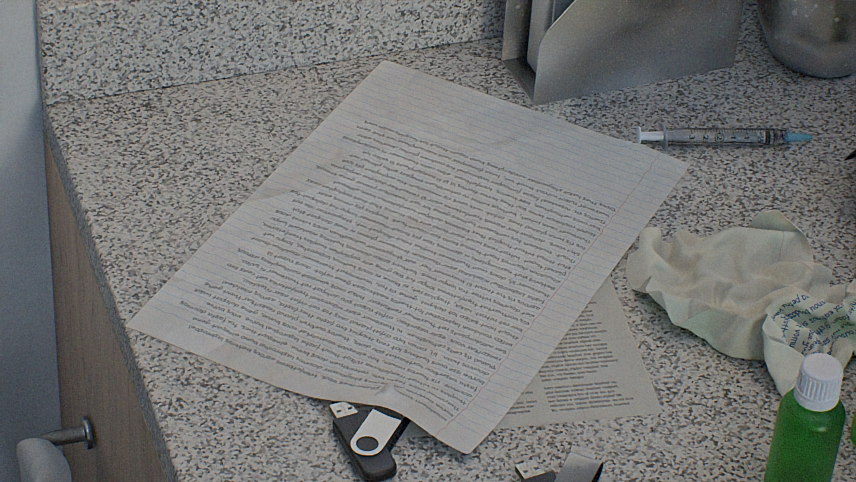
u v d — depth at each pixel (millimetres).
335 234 1330
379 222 1341
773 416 1229
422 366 1244
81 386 1469
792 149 1417
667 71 1464
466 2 1471
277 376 1234
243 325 1265
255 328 1264
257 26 1430
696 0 1437
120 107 1418
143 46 1412
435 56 1477
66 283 1457
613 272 1316
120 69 1417
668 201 1370
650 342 1271
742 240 1319
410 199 1359
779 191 1383
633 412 1226
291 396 1224
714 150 1412
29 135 1447
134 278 1293
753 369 1257
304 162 1382
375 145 1399
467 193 1366
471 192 1367
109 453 1397
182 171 1371
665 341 1272
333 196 1358
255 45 1438
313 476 1178
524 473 1175
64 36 1389
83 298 1395
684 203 1369
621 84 1456
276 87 1442
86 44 1397
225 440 1195
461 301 1289
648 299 1299
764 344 1233
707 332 1269
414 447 1198
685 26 1447
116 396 1331
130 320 1264
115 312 1283
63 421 1588
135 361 1243
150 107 1420
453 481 1180
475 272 1309
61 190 1411
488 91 1450
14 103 1429
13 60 1409
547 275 1310
